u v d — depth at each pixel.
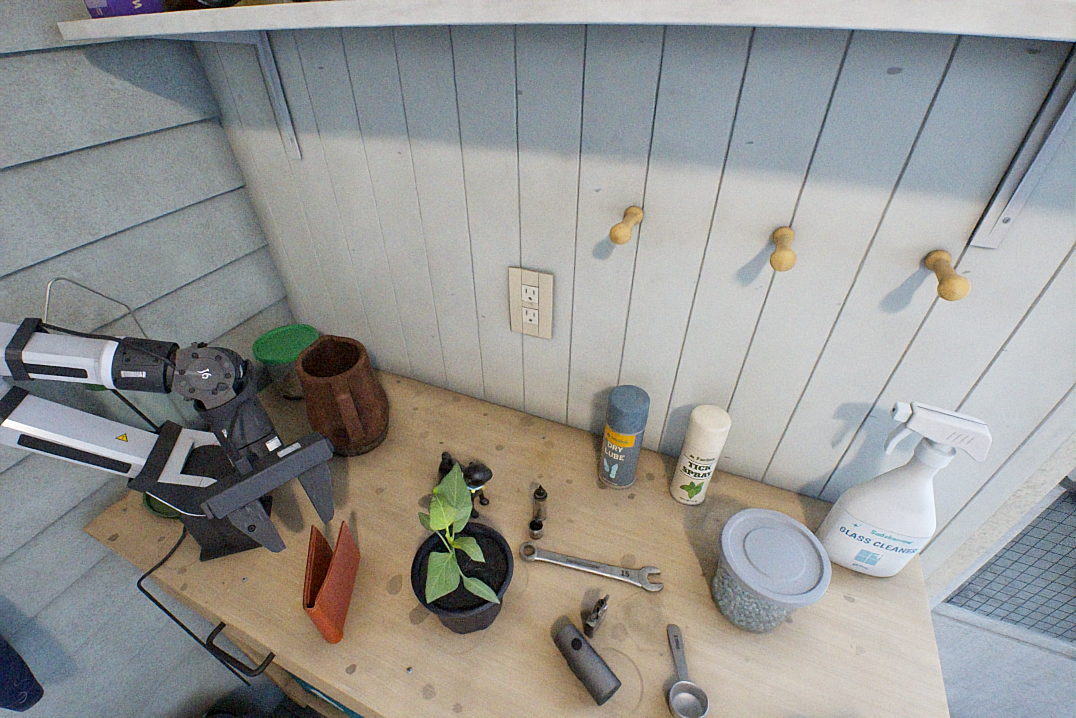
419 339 0.883
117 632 0.809
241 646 0.987
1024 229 0.428
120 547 0.664
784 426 0.667
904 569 0.619
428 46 0.561
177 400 0.815
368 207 0.747
